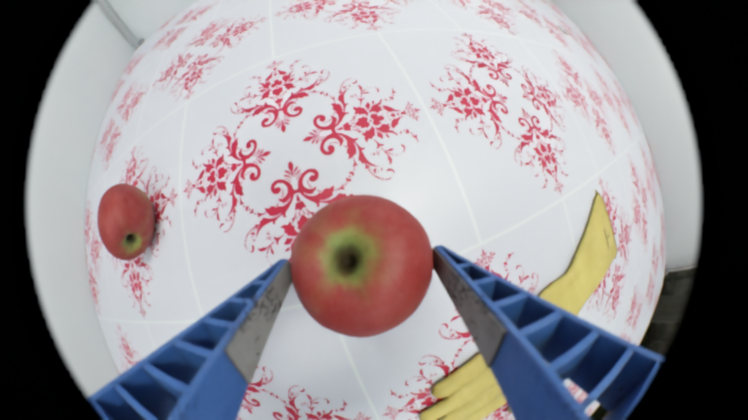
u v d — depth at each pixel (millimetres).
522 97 167
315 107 159
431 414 103
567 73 187
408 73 167
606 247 124
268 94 163
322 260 79
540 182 148
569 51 208
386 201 90
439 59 172
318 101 160
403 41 177
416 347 124
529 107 164
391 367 121
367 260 76
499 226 141
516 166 150
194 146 154
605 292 122
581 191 147
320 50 174
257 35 185
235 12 206
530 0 260
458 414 101
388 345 125
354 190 146
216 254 136
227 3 221
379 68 168
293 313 129
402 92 162
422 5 198
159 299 125
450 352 122
